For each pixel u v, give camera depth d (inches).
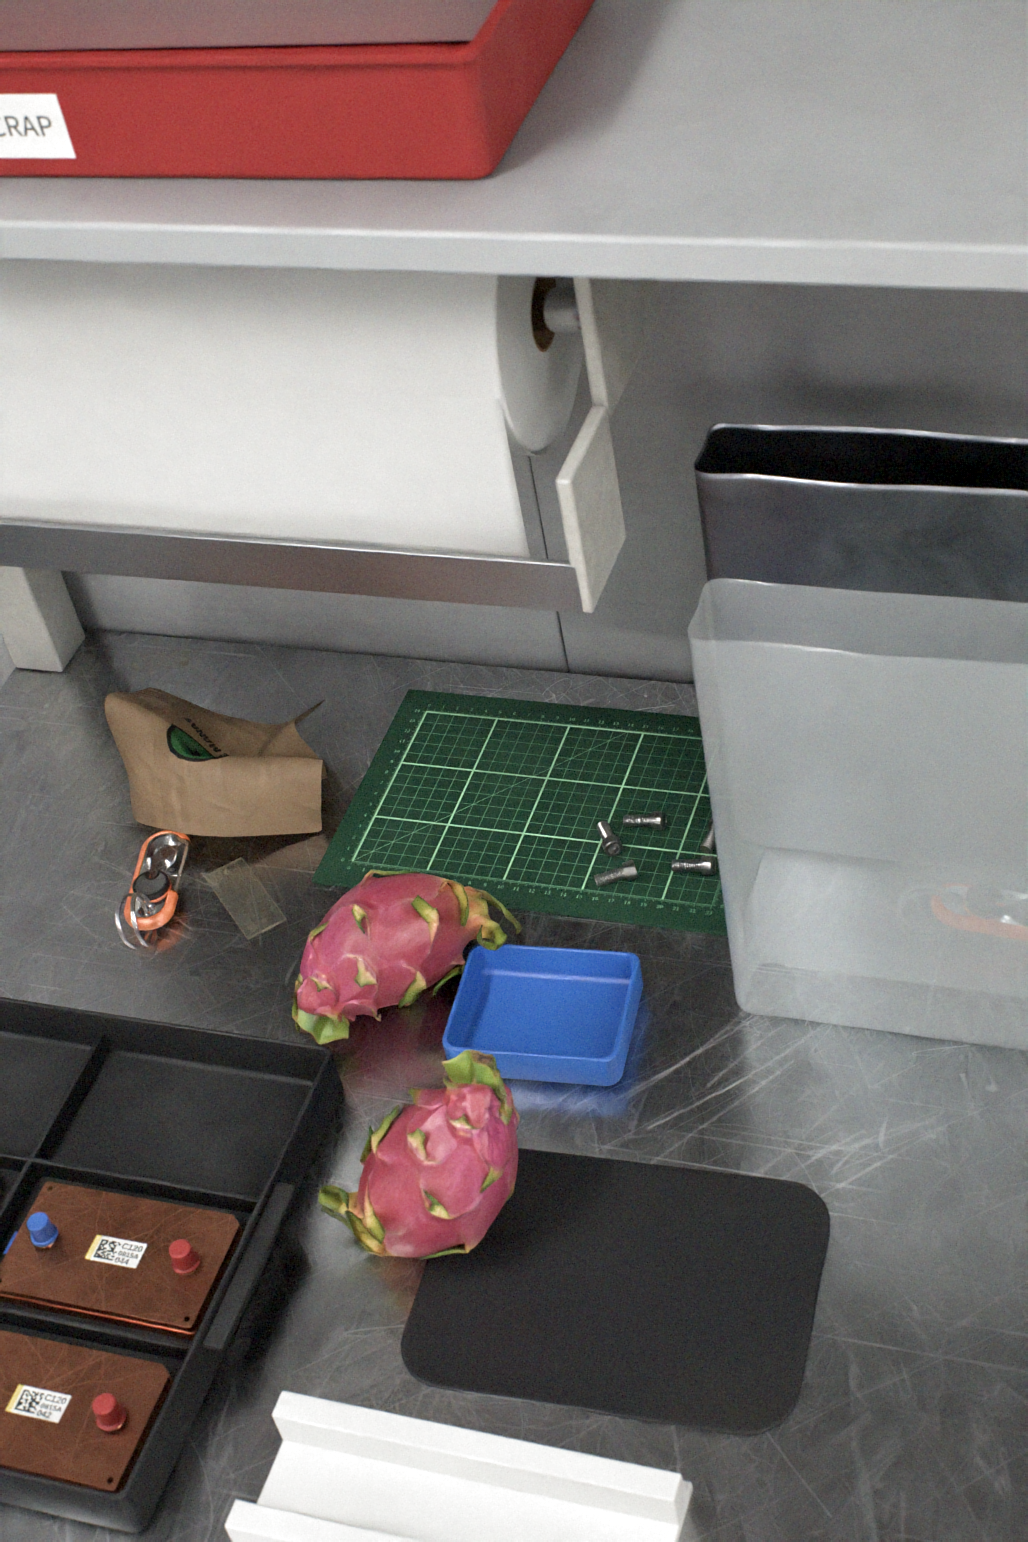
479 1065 41.99
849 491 42.97
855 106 35.21
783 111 35.44
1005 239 31.56
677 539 52.92
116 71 35.50
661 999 48.24
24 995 51.21
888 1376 40.65
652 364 49.50
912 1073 45.74
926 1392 40.30
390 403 41.02
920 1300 41.74
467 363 39.86
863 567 44.23
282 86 34.83
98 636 61.08
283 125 35.37
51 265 42.08
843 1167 44.25
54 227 36.38
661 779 53.25
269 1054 47.50
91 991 50.99
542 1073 46.70
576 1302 42.72
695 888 50.40
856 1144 44.62
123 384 42.71
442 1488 40.05
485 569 41.00
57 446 44.44
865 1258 42.60
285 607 58.71
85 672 59.96
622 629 55.58
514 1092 46.92
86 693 59.27
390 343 40.16
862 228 32.37
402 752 55.39
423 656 58.45
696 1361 41.37
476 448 41.17
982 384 47.27
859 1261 42.57
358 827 53.58
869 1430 39.91
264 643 59.97
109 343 42.13
